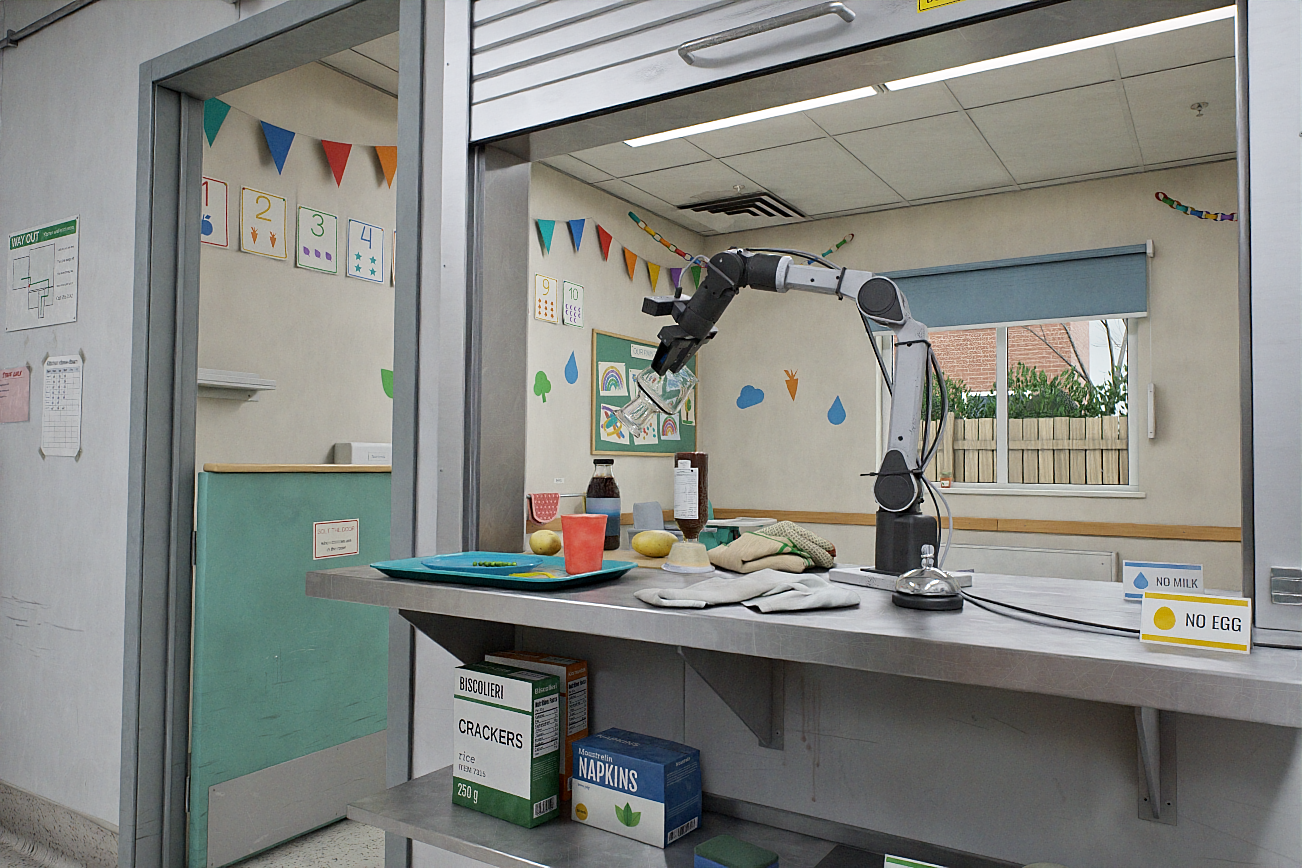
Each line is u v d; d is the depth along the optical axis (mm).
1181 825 1062
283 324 3394
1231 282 4529
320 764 2663
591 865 1191
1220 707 775
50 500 2540
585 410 4999
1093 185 4880
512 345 1749
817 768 1304
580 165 4728
